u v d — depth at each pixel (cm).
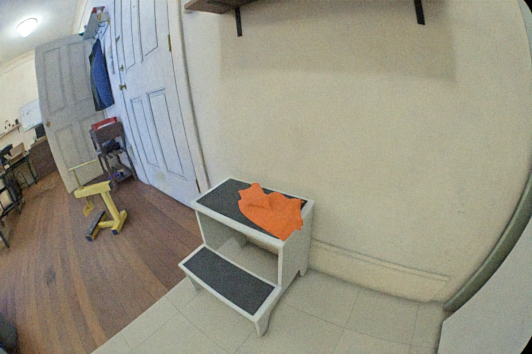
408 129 38.3
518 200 17.5
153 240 104.5
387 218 51.6
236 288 55.6
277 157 67.5
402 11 25.0
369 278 63.1
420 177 40.6
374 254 59.6
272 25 45.9
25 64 147.7
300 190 67.9
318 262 76.4
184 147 101.3
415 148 38.9
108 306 60.2
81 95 161.4
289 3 39.6
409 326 43.5
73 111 157.4
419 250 47.4
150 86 98.0
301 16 40.2
